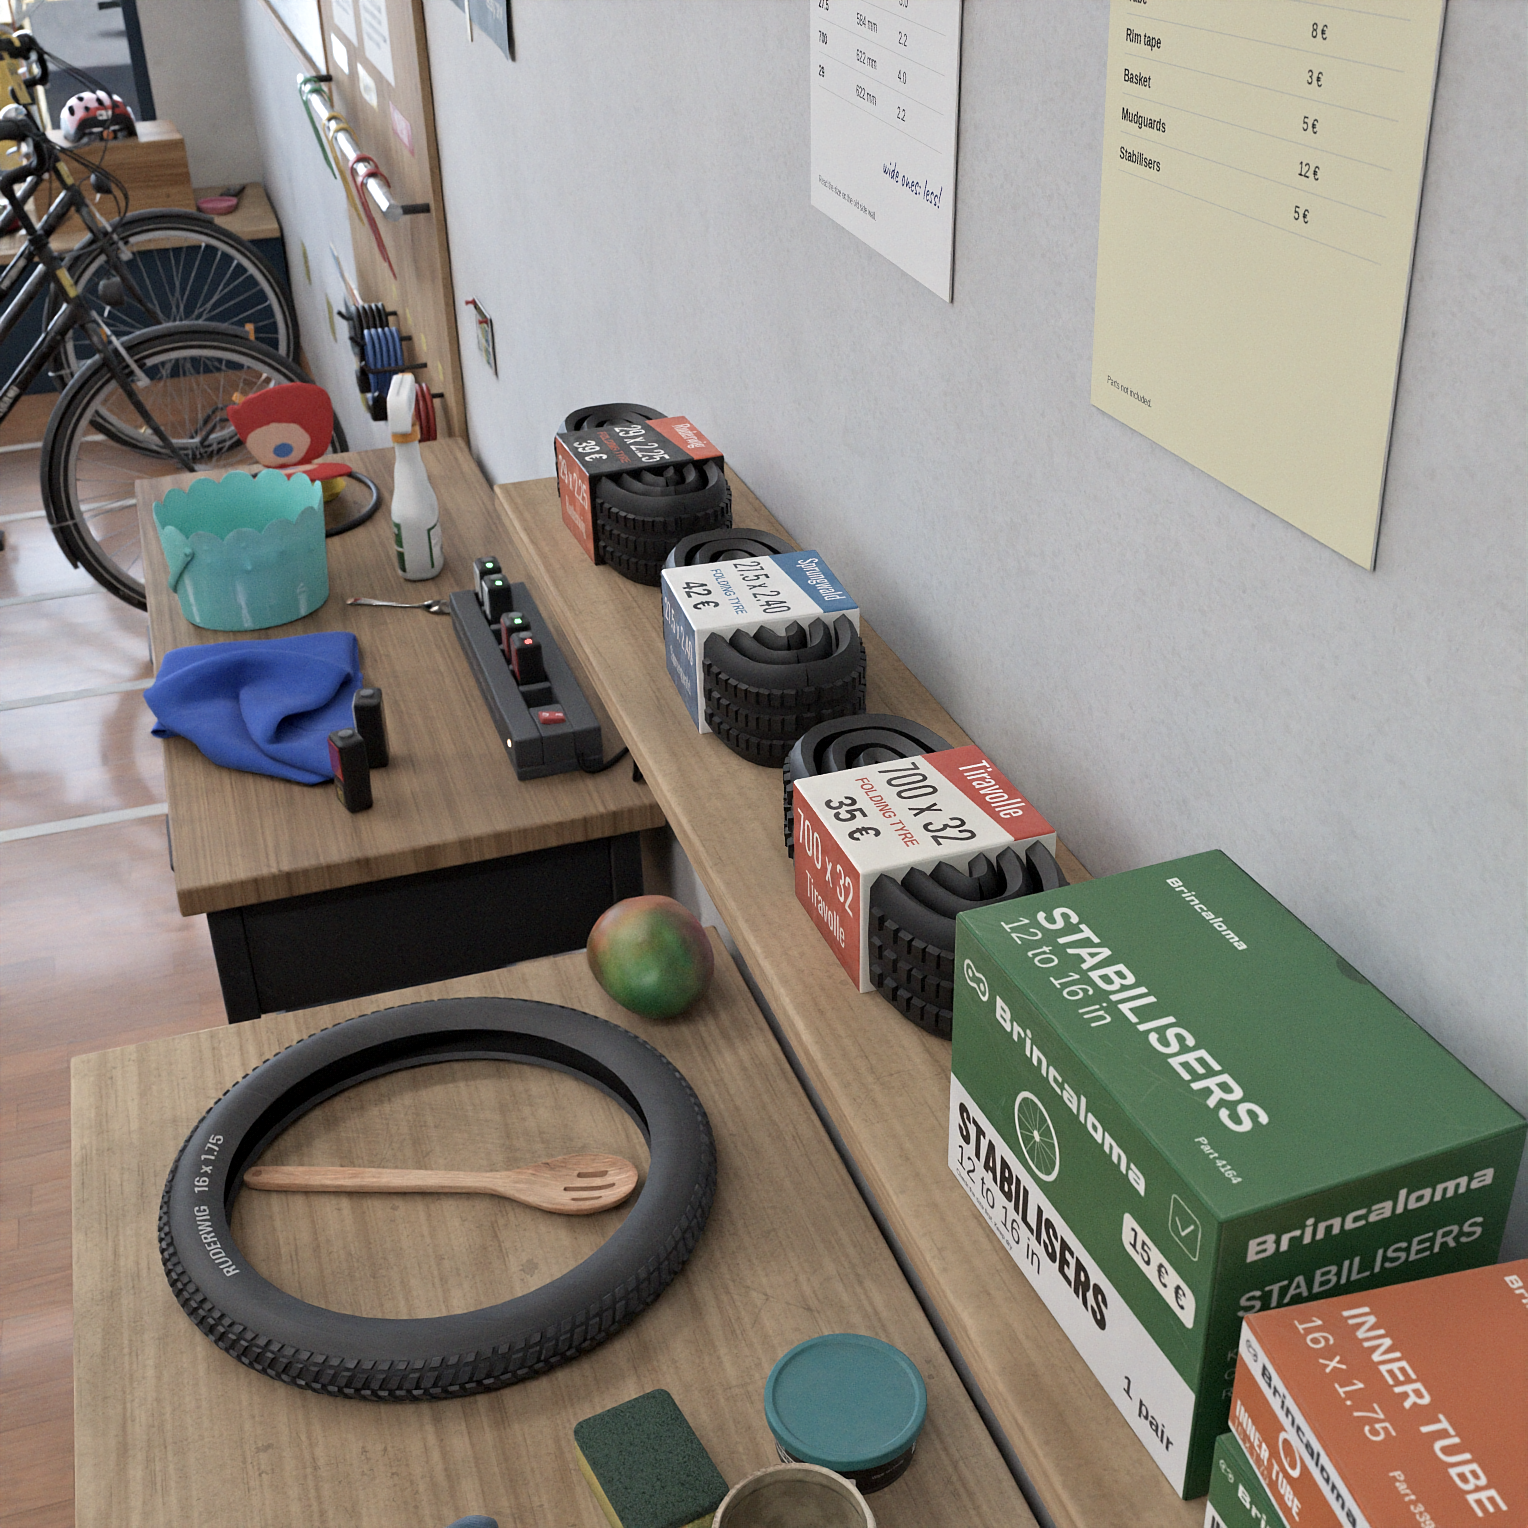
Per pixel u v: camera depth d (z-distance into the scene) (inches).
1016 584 37.00
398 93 104.27
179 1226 50.91
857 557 45.83
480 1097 57.89
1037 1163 25.56
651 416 52.14
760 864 36.39
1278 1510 21.08
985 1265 27.03
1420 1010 26.29
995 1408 25.48
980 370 36.85
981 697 39.77
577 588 47.83
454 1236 52.69
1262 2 25.50
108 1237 53.01
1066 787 36.42
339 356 179.82
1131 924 26.13
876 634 45.08
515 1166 55.14
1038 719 37.13
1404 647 25.16
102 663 160.53
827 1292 50.50
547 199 73.72
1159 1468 23.89
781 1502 42.33
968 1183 28.14
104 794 141.18
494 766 71.79
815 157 43.40
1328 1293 22.45
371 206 126.49
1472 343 22.76
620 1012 61.44
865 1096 30.33
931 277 38.11
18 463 203.66
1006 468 36.48
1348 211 24.48
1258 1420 21.29
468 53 84.73
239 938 67.37
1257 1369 21.12
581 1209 52.56
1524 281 21.70
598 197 65.35
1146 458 31.05
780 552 43.79
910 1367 46.13
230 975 67.97
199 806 69.75
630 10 57.00
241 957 67.76
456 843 67.41
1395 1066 23.33
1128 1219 23.25
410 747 73.26
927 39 36.24
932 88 36.42
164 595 86.37
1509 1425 19.88
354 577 87.59
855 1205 53.36
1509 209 21.73
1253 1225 21.31
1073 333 32.77
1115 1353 24.41
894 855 31.86
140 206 224.64
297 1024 61.32
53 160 188.98
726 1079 58.34
